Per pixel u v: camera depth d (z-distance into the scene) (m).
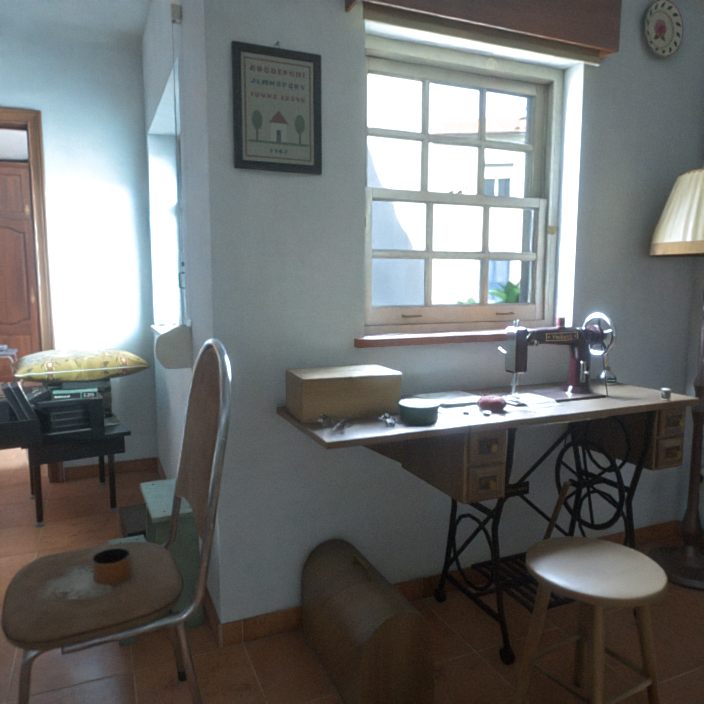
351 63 1.848
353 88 1.860
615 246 2.371
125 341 3.504
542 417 1.718
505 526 2.302
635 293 2.443
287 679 1.734
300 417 1.655
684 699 1.654
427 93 2.141
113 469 2.963
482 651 1.865
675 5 2.323
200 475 1.396
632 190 2.375
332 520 1.997
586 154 2.261
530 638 1.546
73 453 2.826
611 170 2.319
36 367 2.802
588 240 2.311
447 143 2.206
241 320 1.798
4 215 6.568
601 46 2.107
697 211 2.104
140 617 1.280
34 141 3.196
